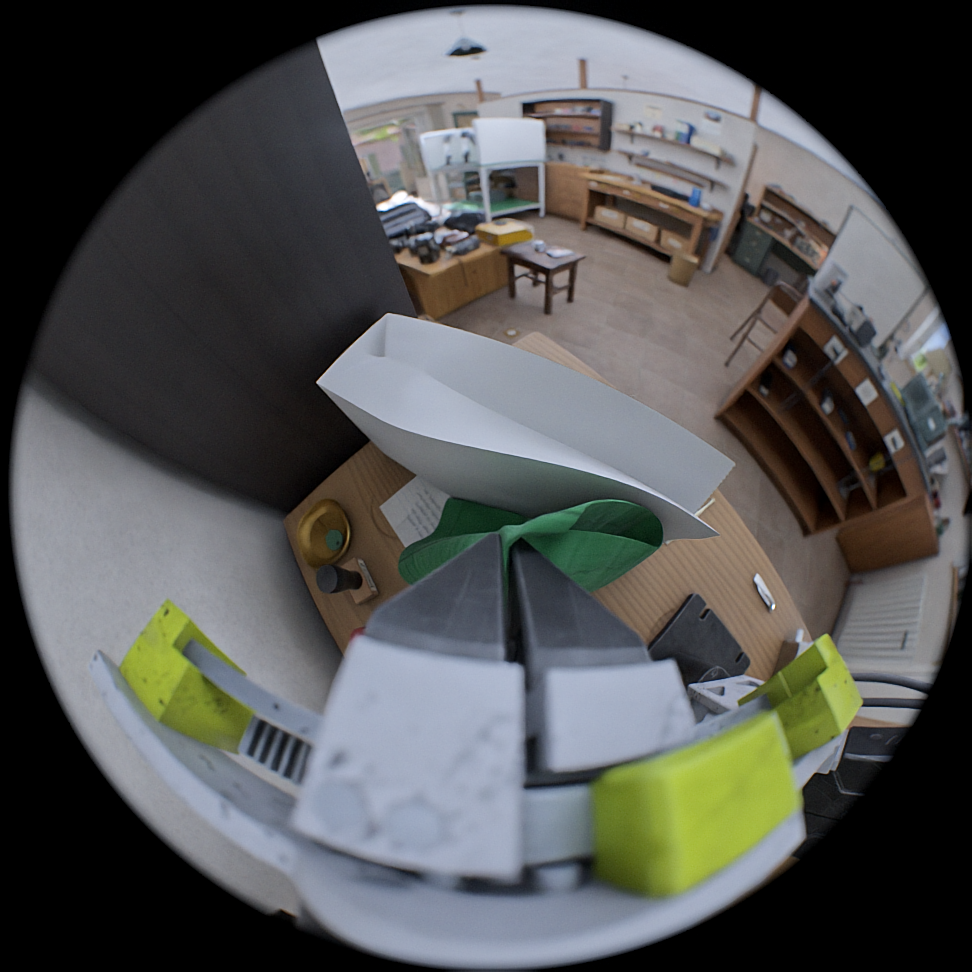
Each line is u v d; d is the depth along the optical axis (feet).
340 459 1.004
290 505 0.960
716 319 4.855
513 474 0.495
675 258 4.834
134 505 0.266
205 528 0.523
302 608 0.770
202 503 0.553
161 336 0.221
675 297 5.216
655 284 5.461
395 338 0.567
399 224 4.174
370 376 0.529
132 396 0.220
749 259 5.587
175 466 0.474
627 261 5.997
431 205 10.902
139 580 0.215
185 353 0.304
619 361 4.452
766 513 3.154
